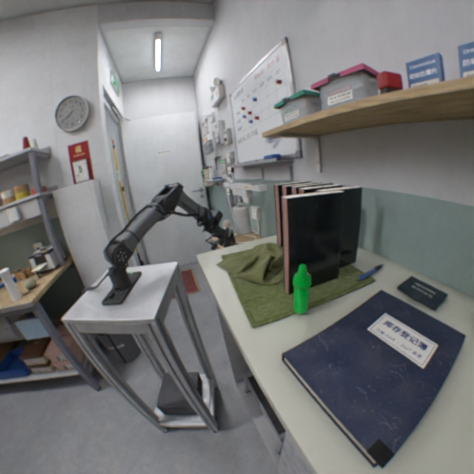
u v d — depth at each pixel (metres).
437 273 0.342
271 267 0.526
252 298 0.415
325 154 0.628
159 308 0.467
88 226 1.114
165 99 2.045
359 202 0.434
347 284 0.409
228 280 0.504
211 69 1.419
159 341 0.451
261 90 0.840
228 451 0.632
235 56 0.976
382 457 0.097
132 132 1.935
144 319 0.421
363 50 0.339
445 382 0.146
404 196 0.400
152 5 0.839
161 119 1.994
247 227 1.028
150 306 0.467
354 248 0.476
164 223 2.404
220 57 1.179
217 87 1.260
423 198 0.351
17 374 0.702
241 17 0.754
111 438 0.633
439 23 0.162
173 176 2.262
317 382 0.201
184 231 2.519
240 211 0.990
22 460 0.380
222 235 0.967
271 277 0.482
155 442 0.657
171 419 0.696
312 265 0.402
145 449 0.613
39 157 0.923
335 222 0.383
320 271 0.414
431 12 0.161
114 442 0.616
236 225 1.031
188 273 2.447
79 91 0.908
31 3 0.456
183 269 2.573
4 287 0.753
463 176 0.247
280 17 0.529
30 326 0.691
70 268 1.244
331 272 0.426
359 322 0.281
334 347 0.247
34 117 0.820
